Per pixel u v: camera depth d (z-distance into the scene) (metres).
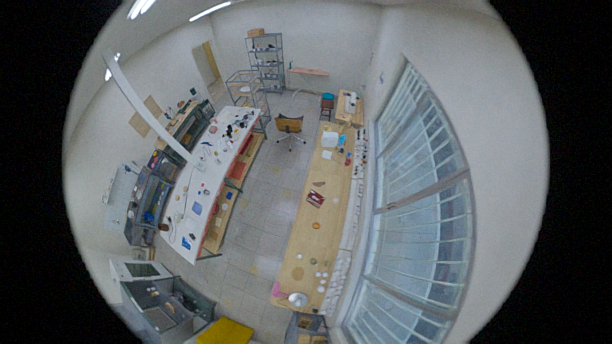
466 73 0.273
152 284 0.681
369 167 1.689
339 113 2.568
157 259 1.497
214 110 3.580
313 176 1.948
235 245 2.060
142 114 0.630
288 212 2.417
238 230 2.202
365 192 1.655
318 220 1.665
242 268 1.860
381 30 1.605
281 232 2.240
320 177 1.943
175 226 1.324
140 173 1.667
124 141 1.146
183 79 2.324
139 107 0.570
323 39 2.486
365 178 1.791
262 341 0.996
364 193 1.680
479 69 0.174
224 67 3.614
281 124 2.424
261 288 1.702
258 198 2.516
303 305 1.051
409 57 0.860
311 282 1.277
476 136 0.282
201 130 3.317
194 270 1.654
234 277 1.748
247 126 2.183
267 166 2.838
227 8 1.710
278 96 3.951
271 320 1.347
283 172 2.786
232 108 2.419
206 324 0.843
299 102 3.813
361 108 2.685
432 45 0.485
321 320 1.080
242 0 1.434
